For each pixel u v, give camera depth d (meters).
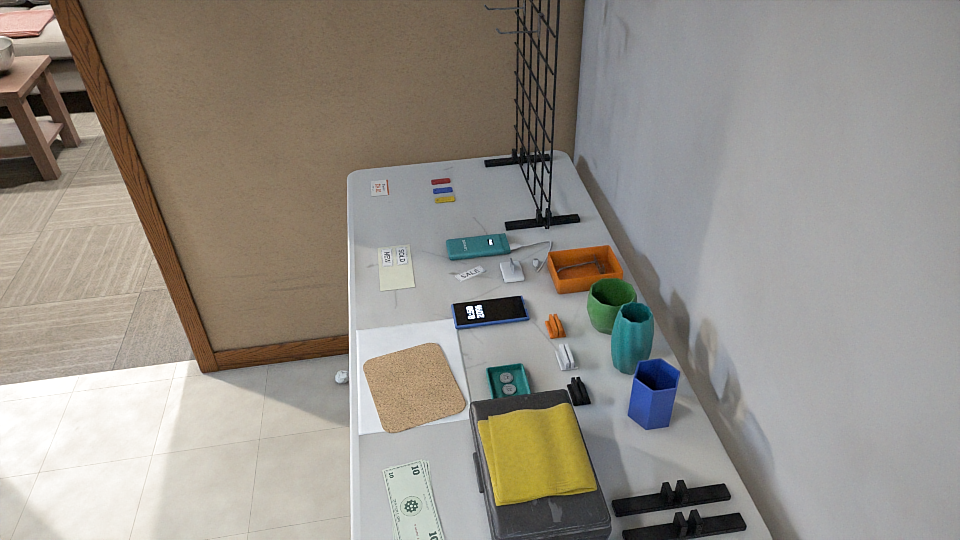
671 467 1.110
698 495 1.057
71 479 2.002
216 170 1.882
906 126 0.726
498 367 1.270
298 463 2.018
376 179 1.833
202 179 1.891
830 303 0.886
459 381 1.264
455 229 1.643
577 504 0.970
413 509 1.060
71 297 2.636
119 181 3.298
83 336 2.466
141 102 1.740
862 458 0.863
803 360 0.963
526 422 1.056
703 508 1.053
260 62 1.724
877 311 0.802
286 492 1.943
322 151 1.895
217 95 1.757
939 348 0.717
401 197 1.760
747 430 1.152
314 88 1.785
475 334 1.360
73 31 1.607
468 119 1.905
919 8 0.693
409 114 1.869
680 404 1.210
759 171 1.017
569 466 0.999
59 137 3.661
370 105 1.836
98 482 1.990
